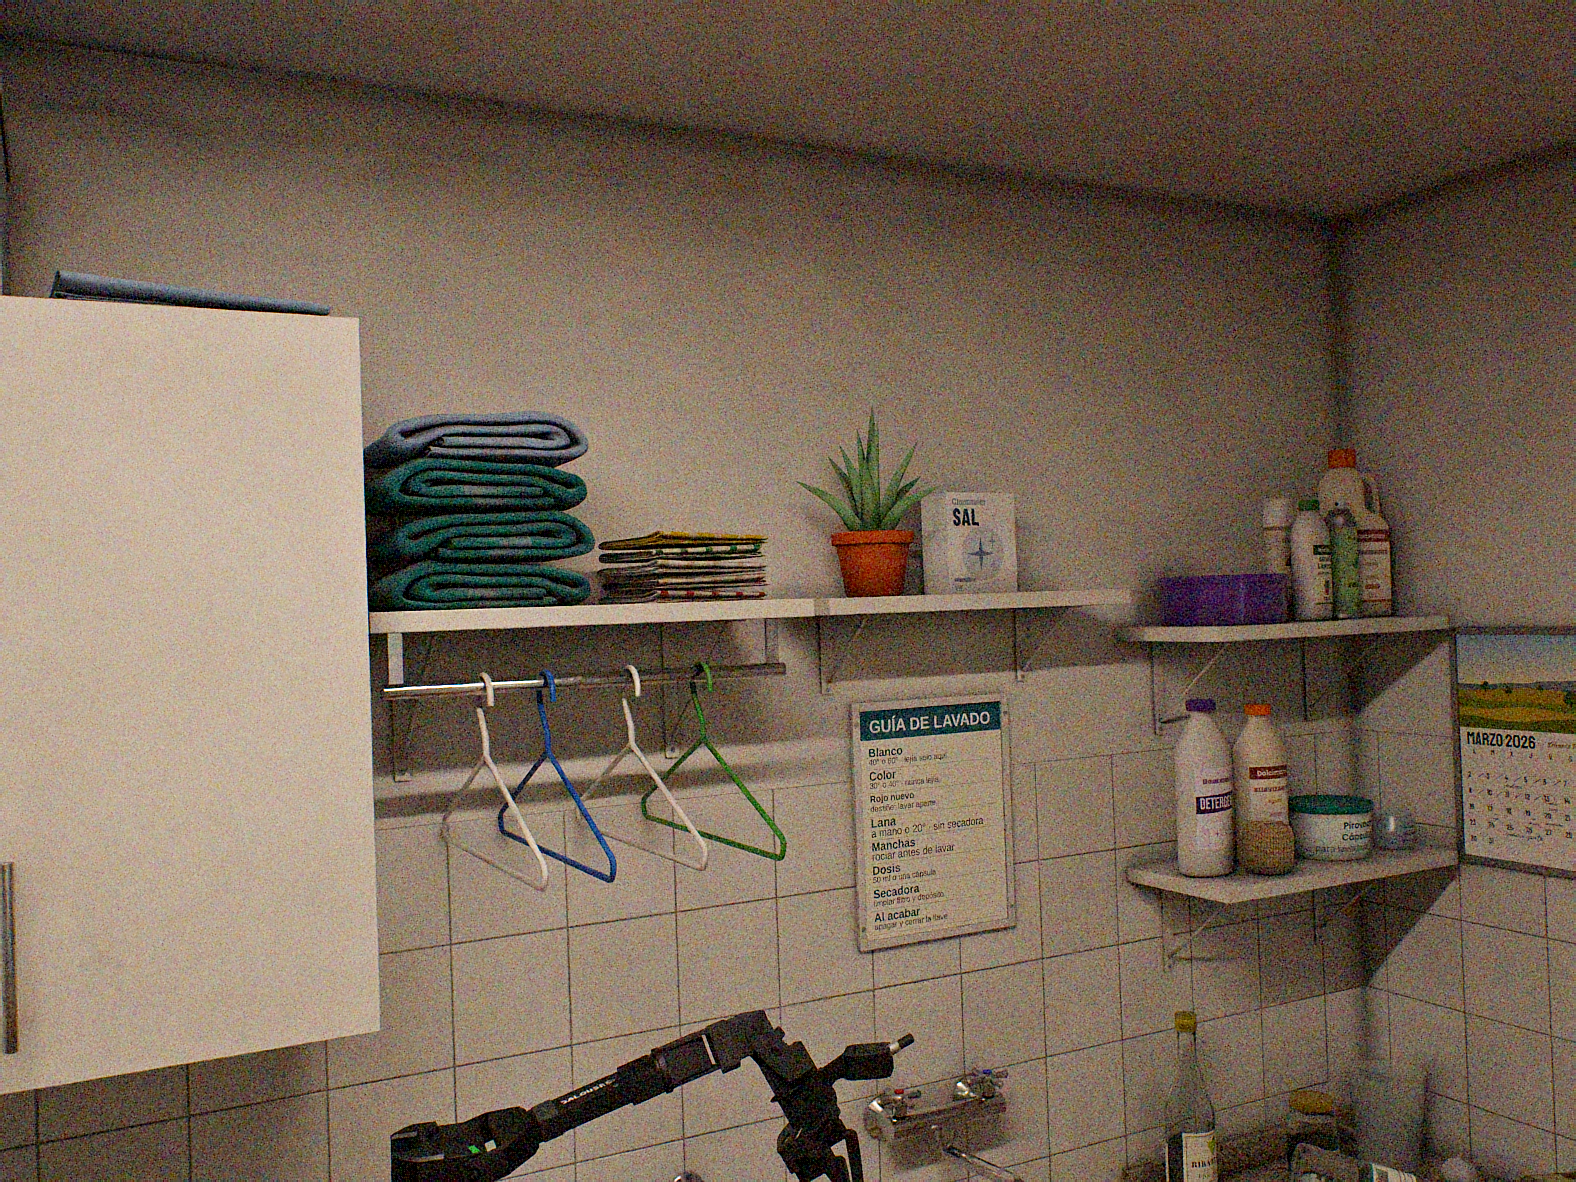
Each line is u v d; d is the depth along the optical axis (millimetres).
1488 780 2237
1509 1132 2226
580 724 1812
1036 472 2166
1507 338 2197
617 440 1847
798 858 1952
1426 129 2002
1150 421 2276
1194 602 2118
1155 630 2151
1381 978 2435
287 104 1665
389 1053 1687
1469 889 2278
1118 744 2226
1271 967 2364
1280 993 2372
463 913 1733
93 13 1476
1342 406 2481
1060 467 2188
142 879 1269
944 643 2078
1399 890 2398
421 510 1577
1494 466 2222
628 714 1625
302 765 1336
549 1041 1780
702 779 1890
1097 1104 2184
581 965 1802
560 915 1791
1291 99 1860
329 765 1348
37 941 1229
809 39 1608
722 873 1898
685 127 1887
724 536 1676
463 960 1732
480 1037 1739
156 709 1278
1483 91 1855
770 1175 1919
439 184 1746
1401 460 2375
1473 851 2264
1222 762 2131
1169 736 2276
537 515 1581
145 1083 1563
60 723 1242
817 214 1997
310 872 1337
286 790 1329
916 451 2064
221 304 1356
